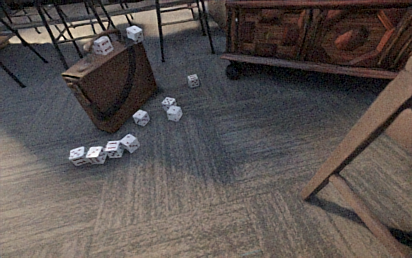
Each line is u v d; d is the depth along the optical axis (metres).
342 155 0.410
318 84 1.030
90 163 0.805
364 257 0.501
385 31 0.717
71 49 1.758
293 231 0.554
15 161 0.855
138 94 0.997
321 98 0.948
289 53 0.909
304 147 0.754
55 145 0.901
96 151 0.781
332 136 0.778
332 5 0.720
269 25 0.866
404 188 0.612
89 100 0.781
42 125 1.017
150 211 0.637
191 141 0.836
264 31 0.893
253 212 0.602
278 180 0.669
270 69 1.184
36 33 2.190
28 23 1.593
